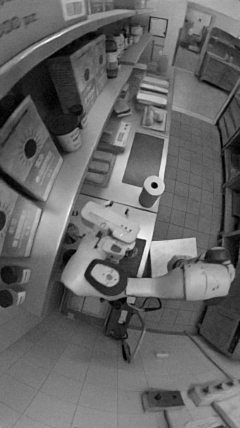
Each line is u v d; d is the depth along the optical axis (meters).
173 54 1.347
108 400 0.433
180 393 0.478
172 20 0.796
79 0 0.105
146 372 0.737
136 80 1.396
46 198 0.488
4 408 0.166
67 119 0.442
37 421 0.175
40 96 0.518
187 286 0.353
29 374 0.473
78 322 1.374
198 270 0.370
